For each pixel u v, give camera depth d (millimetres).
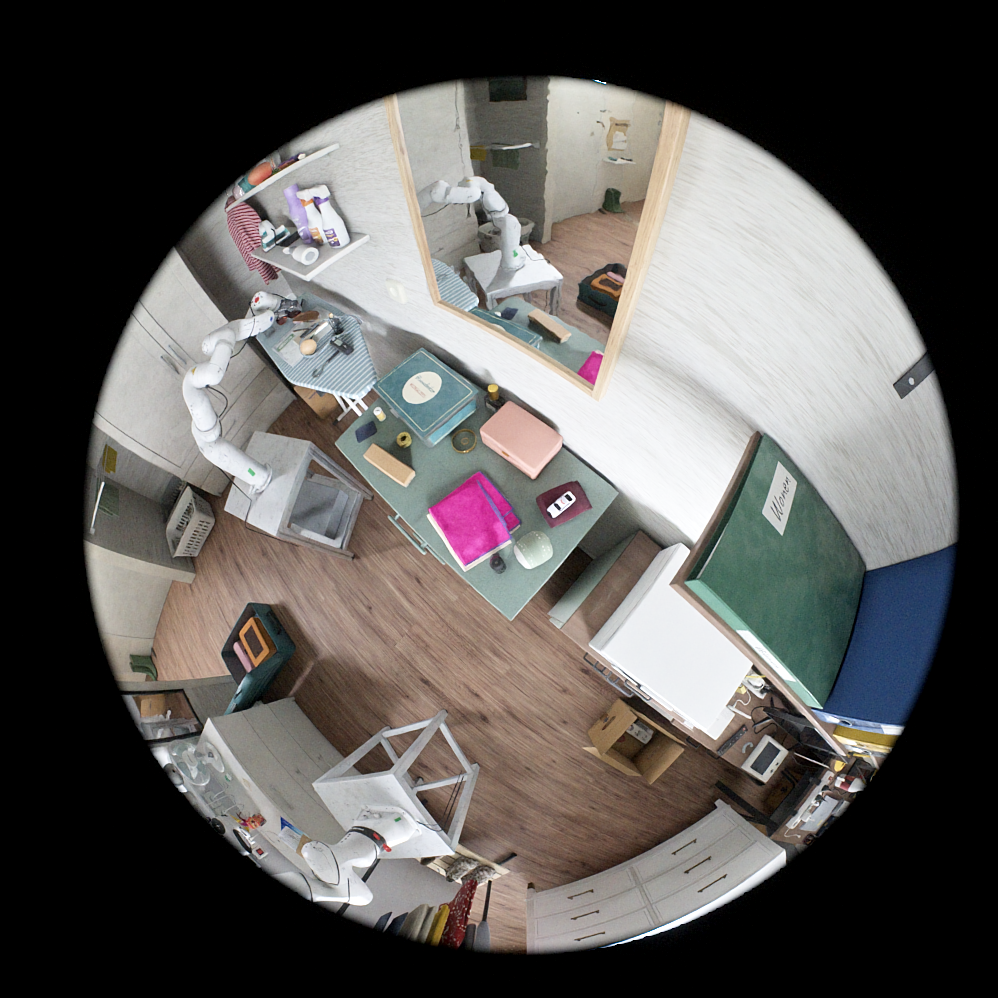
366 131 202
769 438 352
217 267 872
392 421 903
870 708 149
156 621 1377
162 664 1297
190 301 668
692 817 1133
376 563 1593
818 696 235
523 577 786
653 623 694
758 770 785
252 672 958
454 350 869
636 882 743
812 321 186
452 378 846
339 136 208
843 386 203
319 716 1351
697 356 362
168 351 721
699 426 465
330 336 952
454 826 737
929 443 111
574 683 1434
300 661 1437
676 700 640
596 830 1163
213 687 1036
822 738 532
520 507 831
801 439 310
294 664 1430
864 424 202
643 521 894
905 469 166
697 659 666
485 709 1401
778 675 281
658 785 1238
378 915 417
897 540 219
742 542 299
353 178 358
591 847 1118
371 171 326
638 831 1138
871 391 169
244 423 1572
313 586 1556
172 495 1543
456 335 785
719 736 909
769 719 846
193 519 1413
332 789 643
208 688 990
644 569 885
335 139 217
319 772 997
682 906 397
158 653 1321
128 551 850
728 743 882
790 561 294
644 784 1247
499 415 822
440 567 1588
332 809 614
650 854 935
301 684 1399
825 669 247
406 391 839
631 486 796
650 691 654
